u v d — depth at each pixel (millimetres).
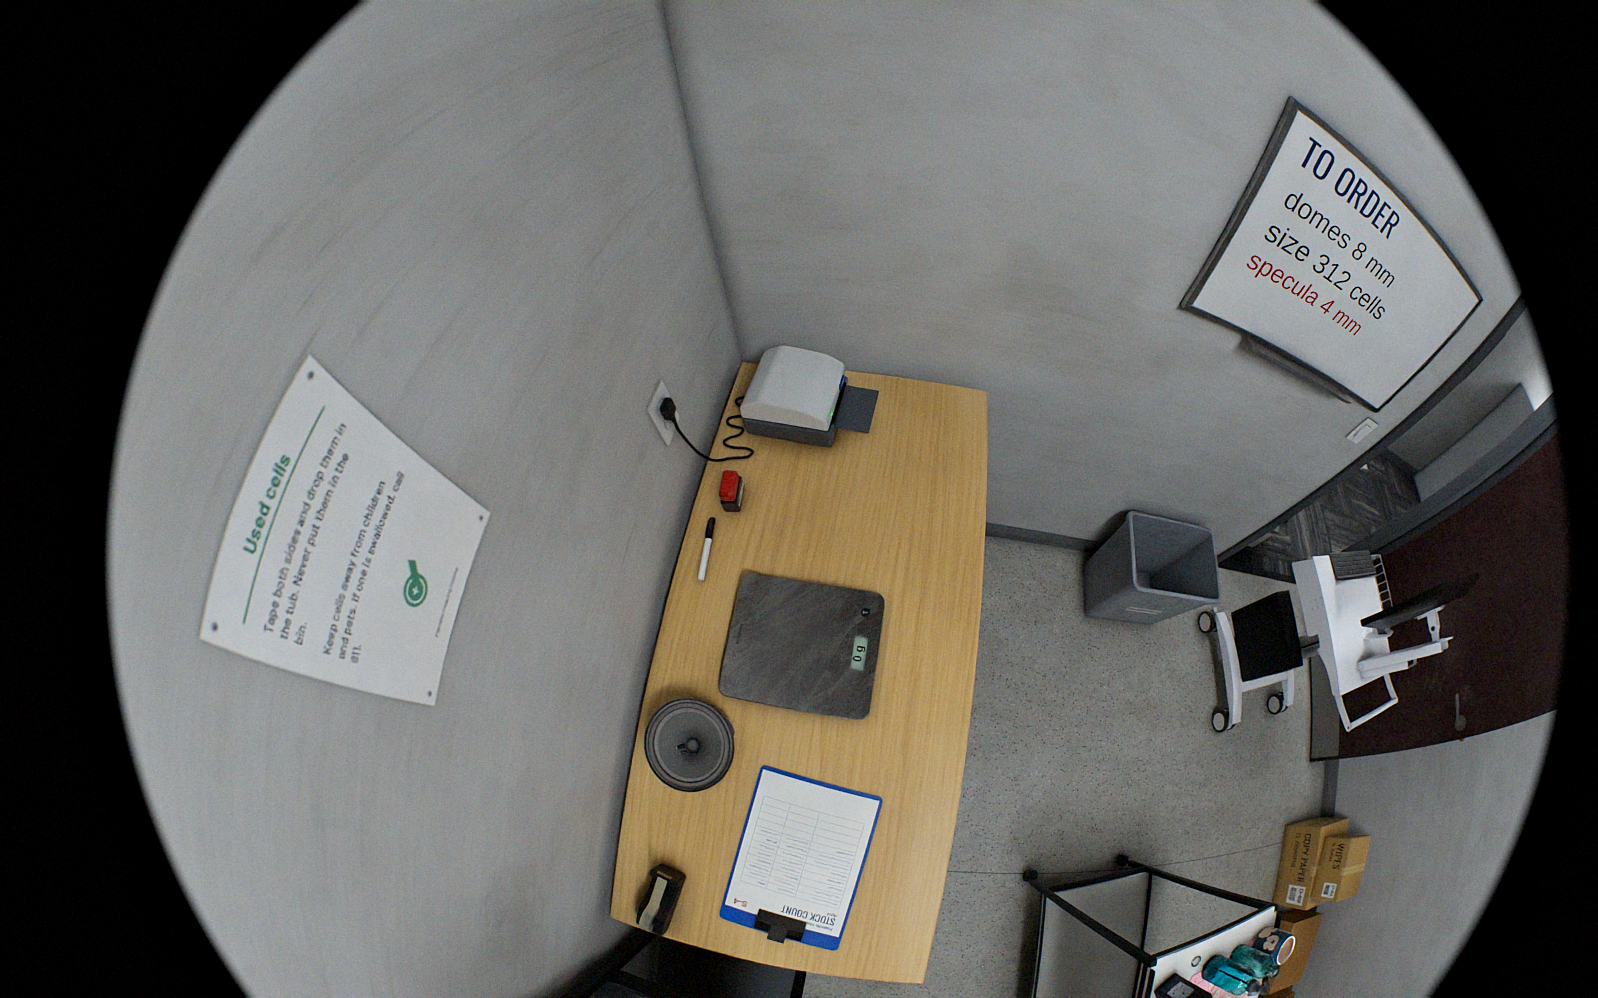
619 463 701
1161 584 1753
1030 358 1021
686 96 521
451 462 360
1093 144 501
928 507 985
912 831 766
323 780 200
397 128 144
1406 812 782
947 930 1394
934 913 706
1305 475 1046
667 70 448
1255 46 182
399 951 223
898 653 882
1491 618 486
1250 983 444
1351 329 537
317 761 198
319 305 161
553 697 586
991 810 1558
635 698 861
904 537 963
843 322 1033
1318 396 765
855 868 739
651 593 893
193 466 82
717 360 1026
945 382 1167
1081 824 1514
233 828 87
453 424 351
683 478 968
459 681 397
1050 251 737
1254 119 308
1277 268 535
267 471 152
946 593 921
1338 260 428
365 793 247
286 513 176
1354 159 227
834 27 399
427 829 321
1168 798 1517
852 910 713
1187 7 190
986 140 556
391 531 292
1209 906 1304
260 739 141
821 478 1013
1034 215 673
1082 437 1244
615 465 690
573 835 628
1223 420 995
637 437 743
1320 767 1458
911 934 692
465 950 325
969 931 1387
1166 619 1788
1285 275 537
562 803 602
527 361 439
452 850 353
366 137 121
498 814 448
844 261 866
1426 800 683
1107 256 704
